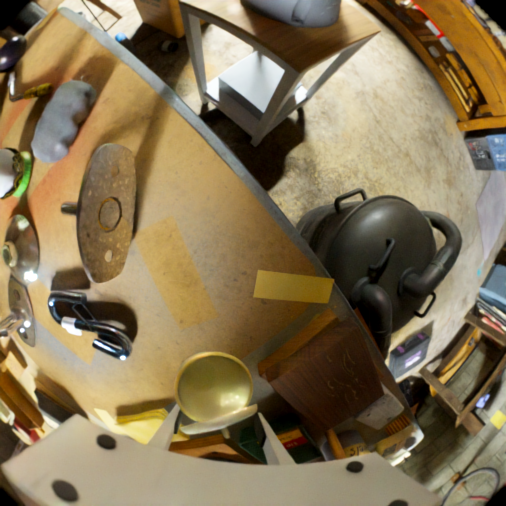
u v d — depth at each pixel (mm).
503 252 1503
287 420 223
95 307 175
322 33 278
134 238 166
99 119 135
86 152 141
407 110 1000
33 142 107
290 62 302
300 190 1074
